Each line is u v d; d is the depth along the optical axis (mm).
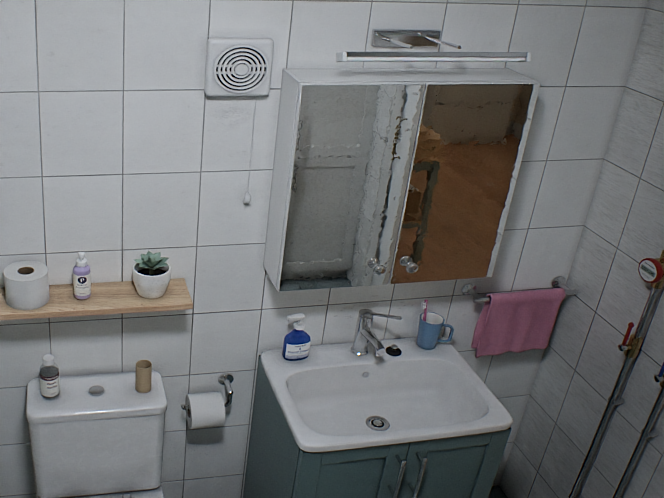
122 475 2135
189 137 1912
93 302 1950
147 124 1878
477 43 1940
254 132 1938
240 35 1821
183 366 2225
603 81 2058
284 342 2181
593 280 2227
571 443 2328
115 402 2046
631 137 2059
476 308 2332
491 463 2022
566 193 2202
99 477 2123
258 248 2092
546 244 2272
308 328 2246
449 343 2299
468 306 2322
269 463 2168
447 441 1948
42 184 1897
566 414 2354
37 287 1887
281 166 1913
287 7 1812
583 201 2226
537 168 2144
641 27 2004
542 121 2078
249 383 2299
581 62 2020
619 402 2092
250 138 1943
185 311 2140
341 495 1979
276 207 1968
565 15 1950
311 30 1847
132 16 1756
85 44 1765
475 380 2125
